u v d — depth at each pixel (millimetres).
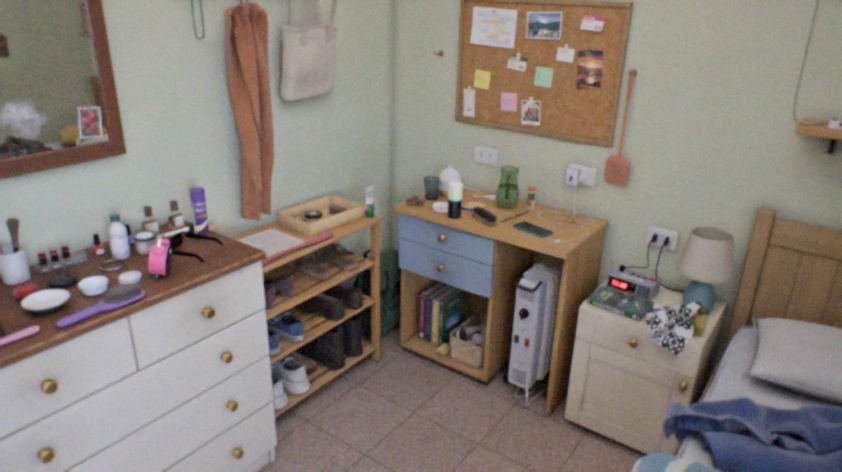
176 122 2101
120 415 1669
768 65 2046
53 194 1829
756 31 2038
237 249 1948
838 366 1803
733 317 2301
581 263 2398
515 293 2733
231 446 2045
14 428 1443
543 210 2641
